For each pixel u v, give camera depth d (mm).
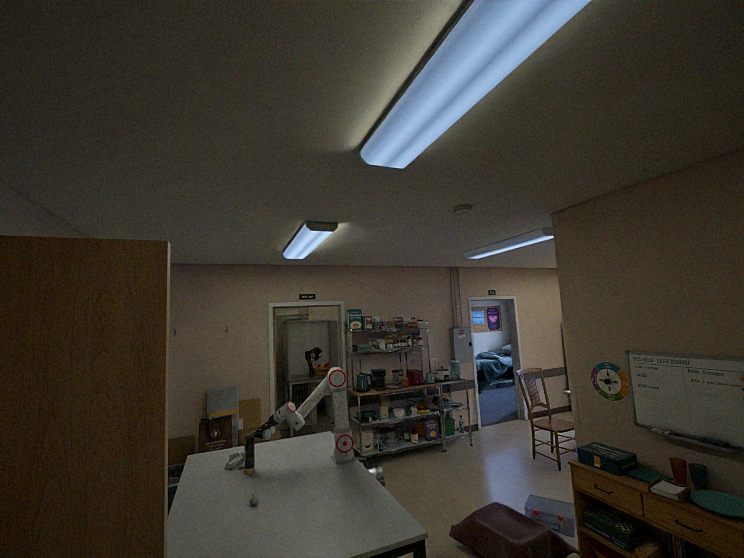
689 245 1973
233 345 4270
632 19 946
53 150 1466
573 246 2642
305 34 944
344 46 992
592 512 2257
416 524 1638
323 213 2521
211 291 4251
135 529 753
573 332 2645
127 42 938
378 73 1109
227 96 1182
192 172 1746
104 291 785
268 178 1867
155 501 773
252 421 4159
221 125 1351
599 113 1401
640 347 2213
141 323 804
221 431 3624
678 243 2022
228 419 3684
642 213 2198
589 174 2038
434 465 4247
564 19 849
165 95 1160
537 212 2774
